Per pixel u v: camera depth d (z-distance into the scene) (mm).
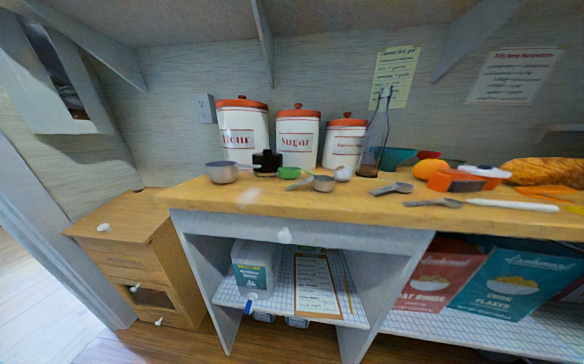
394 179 387
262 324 741
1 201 404
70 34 377
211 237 455
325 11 354
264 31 357
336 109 510
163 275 534
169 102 579
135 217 526
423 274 378
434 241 381
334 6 340
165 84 553
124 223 505
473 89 438
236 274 429
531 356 367
